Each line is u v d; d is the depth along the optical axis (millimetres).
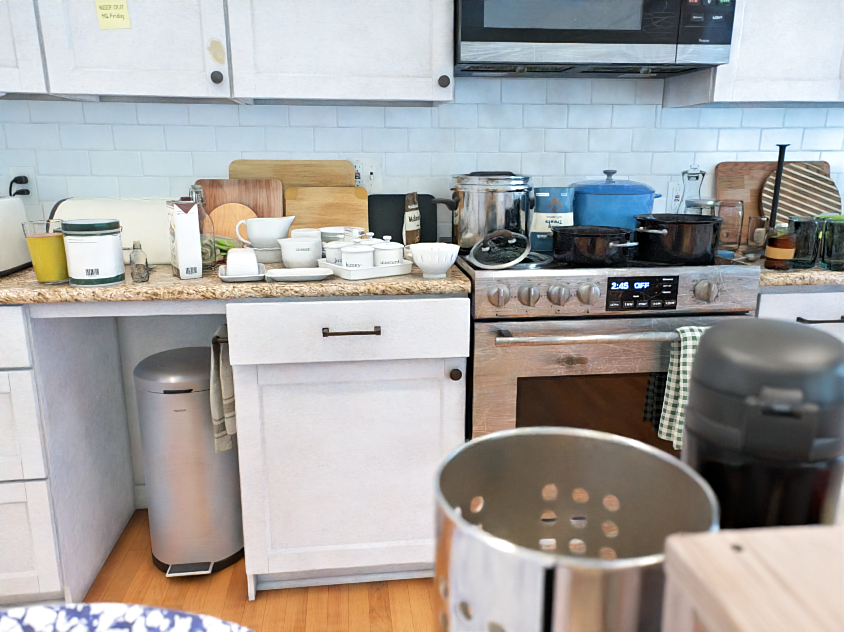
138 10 1765
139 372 1920
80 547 1906
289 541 1845
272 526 1828
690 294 1766
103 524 2083
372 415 1786
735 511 303
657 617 245
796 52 1998
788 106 2360
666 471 322
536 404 2148
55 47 1757
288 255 1848
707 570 209
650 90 2281
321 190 2173
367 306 1659
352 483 1826
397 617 1840
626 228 1892
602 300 1741
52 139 2098
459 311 1690
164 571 2035
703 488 291
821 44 2001
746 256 2001
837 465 294
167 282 1679
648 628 245
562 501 359
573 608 241
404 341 1692
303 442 1781
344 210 2178
